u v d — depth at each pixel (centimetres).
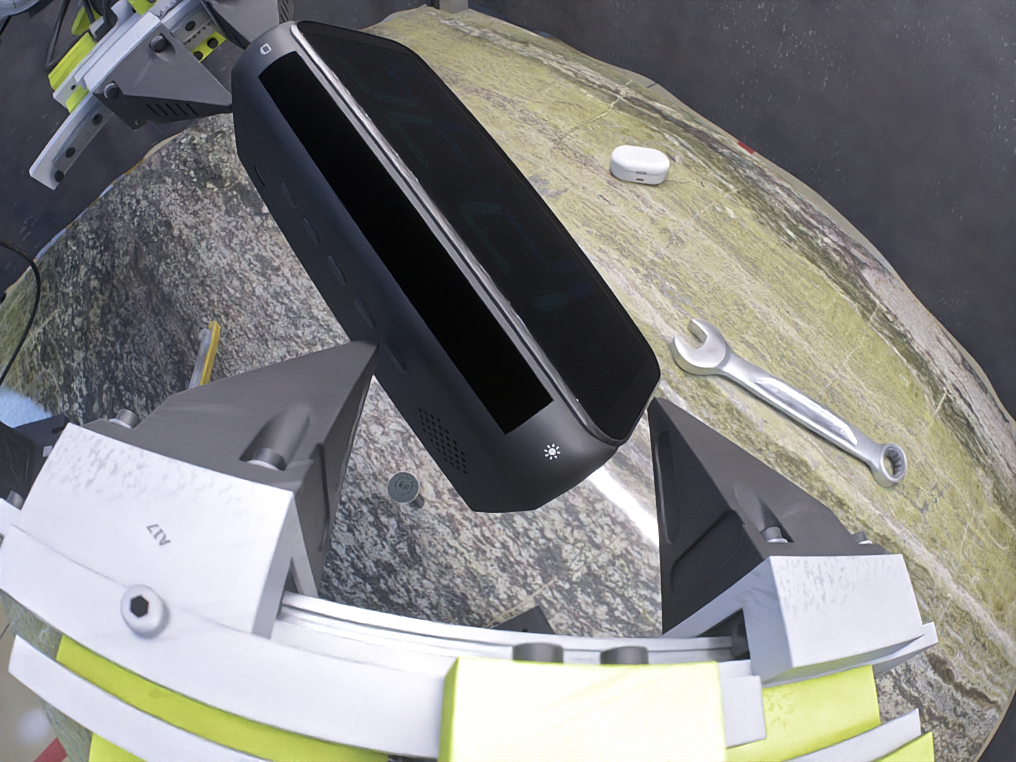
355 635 6.3
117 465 5.4
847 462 35.7
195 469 5.8
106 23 13.7
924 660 27.0
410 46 63.6
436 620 32.1
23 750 69.9
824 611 6.3
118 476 5.3
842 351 40.2
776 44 38.4
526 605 32.5
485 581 33.2
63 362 41.9
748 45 41.4
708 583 8.5
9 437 32.0
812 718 5.6
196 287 44.9
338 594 32.8
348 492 36.0
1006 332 33.1
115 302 44.9
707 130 53.4
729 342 40.7
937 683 25.5
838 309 42.1
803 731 5.4
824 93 38.6
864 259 45.0
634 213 46.9
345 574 33.4
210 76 13.8
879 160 38.4
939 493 33.6
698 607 8.6
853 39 30.7
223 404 7.7
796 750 5.1
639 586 32.7
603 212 46.9
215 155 54.6
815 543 7.7
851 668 6.5
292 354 41.1
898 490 34.2
